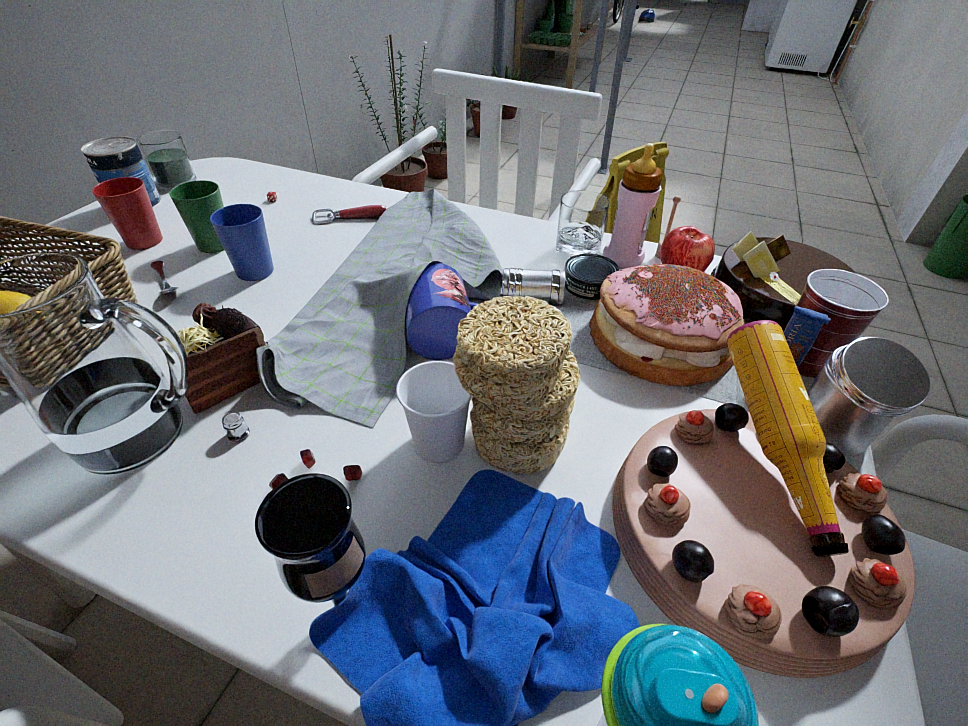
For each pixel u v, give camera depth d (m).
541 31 4.063
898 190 2.637
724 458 0.529
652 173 0.759
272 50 1.810
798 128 3.555
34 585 1.160
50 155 1.262
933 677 0.677
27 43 1.159
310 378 0.632
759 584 0.433
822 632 0.395
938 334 1.903
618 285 0.688
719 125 3.562
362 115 2.403
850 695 0.407
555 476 0.553
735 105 3.908
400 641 0.427
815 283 0.659
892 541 0.438
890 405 0.505
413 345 0.657
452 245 0.875
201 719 0.982
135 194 0.815
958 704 0.655
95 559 0.475
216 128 1.683
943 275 2.192
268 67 1.814
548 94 1.285
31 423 0.591
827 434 0.571
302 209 0.989
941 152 2.305
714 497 0.494
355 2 2.145
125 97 1.390
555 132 3.385
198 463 0.555
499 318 0.488
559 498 0.505
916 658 0.694
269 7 1.749
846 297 0.659
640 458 0.527
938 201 2.260
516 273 0.751
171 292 0.755
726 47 5.380
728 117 3.694
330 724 0.981
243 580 0.464
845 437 0.561
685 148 3.227
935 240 2.359
